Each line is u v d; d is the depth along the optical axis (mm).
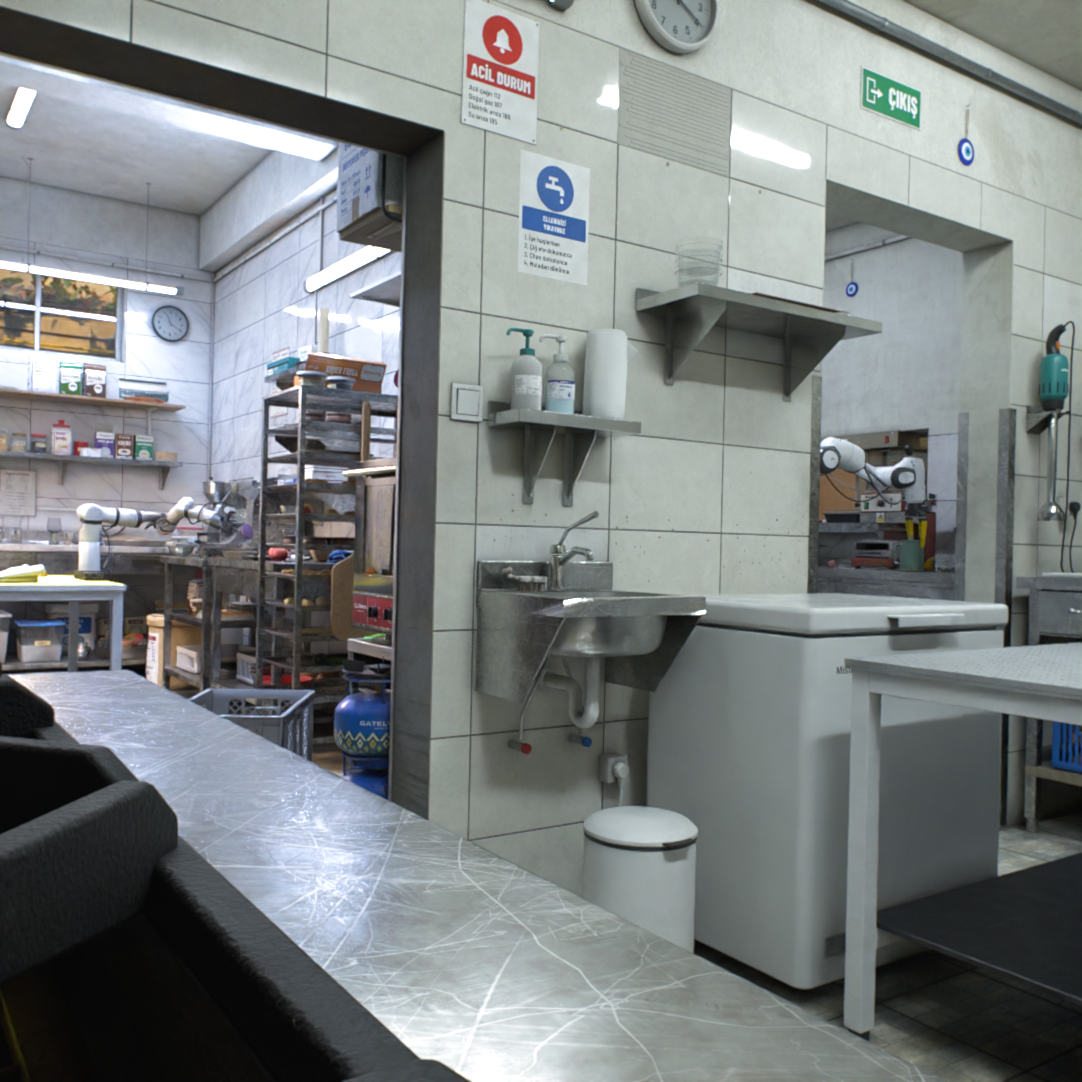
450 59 2368
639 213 2688
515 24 2462
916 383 4745
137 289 7323
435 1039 182
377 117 2290
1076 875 2367
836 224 5077
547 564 2518
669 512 2759
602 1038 183
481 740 2437
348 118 2299
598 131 2610
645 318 2704
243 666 5462
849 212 3392
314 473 5157
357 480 3491
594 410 2491
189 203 7288
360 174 2617
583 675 2604
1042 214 3752
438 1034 183
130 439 7163
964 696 1843
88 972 421
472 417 2402
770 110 2956
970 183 3502
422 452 2416
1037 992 2275
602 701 2640
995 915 2090
